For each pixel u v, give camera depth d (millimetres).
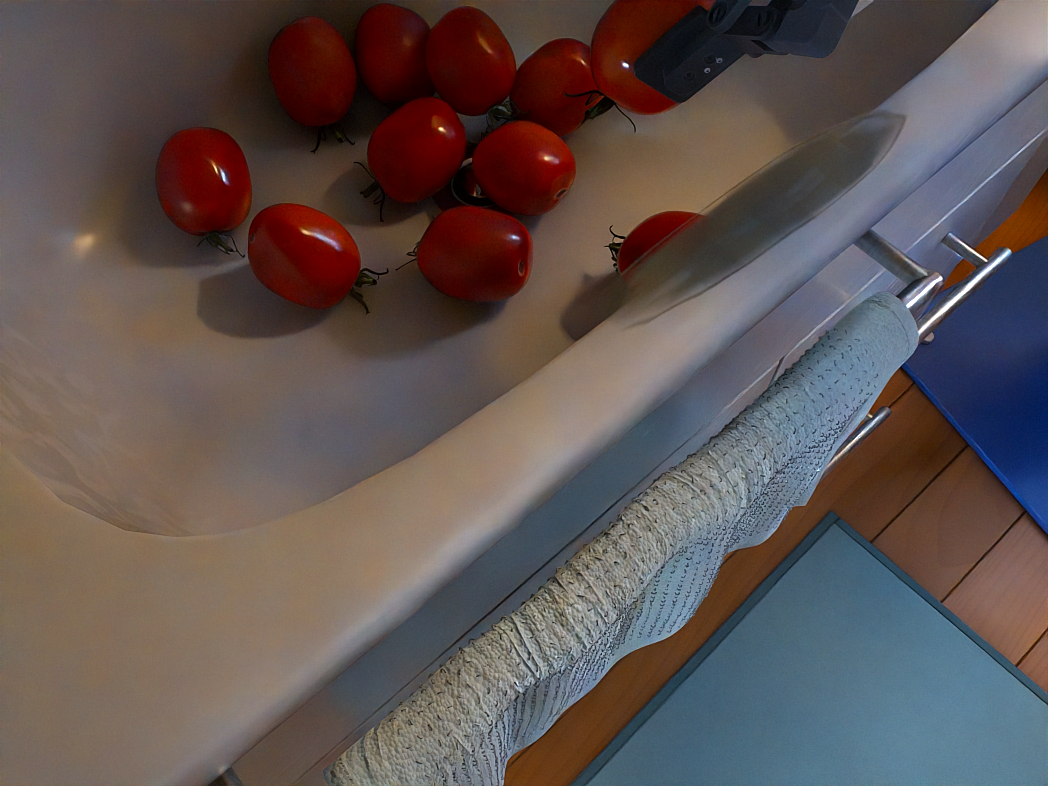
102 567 311
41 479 333
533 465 326
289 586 307
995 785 998
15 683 293
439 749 326
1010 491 1163
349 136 611
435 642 461
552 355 526
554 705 427
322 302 524
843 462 1188
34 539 316
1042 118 618
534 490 328
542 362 524
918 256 654
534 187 533
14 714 289
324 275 510
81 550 314
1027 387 1222
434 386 521
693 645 1081
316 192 590
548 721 463
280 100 579
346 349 534
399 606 311
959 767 1007
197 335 536
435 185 561
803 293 490
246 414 510
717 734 1027
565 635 344
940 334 1263
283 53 558
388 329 541
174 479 467
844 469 1184
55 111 516
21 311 493
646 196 585
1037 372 1232
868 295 625
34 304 507
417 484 324
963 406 1210
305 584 307
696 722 1034
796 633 1079
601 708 1049
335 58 564
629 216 577
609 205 582
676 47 380
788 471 431
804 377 392
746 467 376
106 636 300
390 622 316
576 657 353
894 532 1143
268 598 305
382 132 548
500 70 560
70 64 508
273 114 606
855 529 1145
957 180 565
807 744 1021
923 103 405
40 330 494
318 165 600
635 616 457
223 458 491
